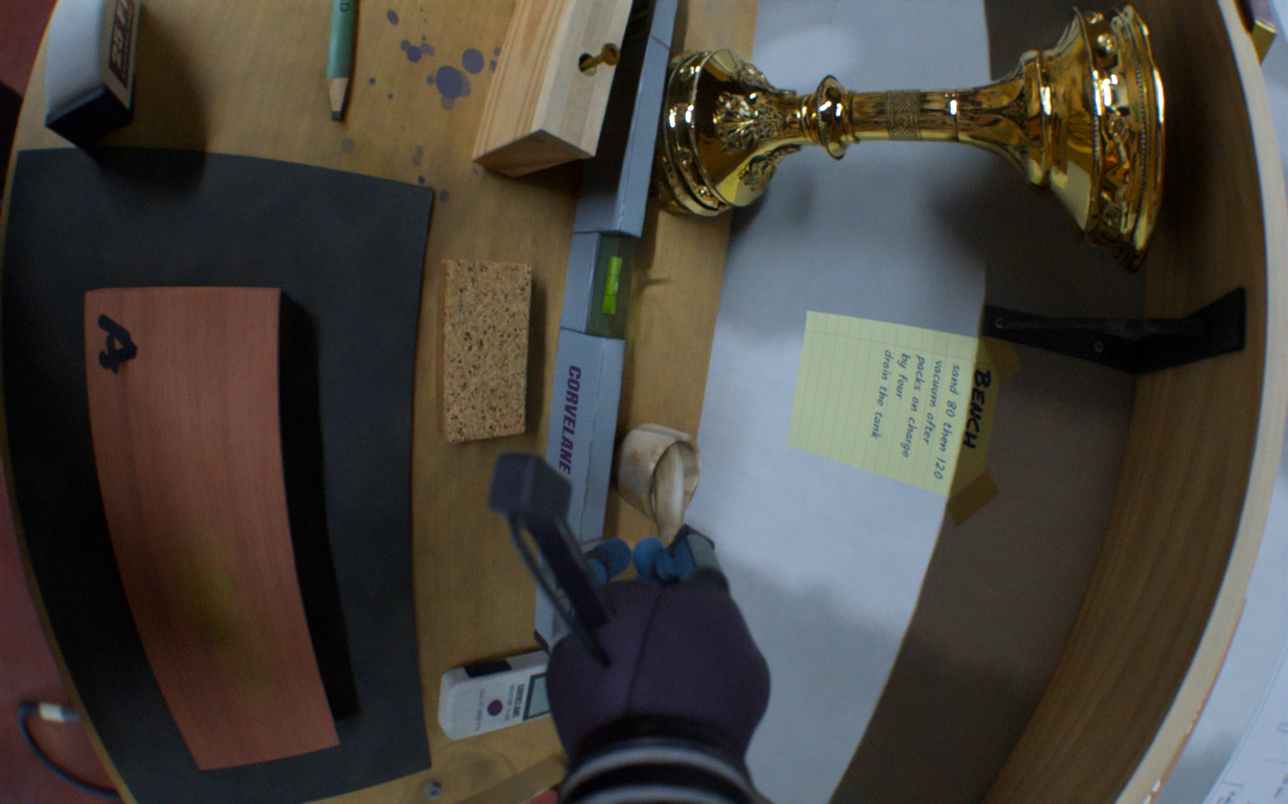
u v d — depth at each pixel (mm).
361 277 241
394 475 279
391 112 232
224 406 171
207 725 155
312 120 197
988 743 279
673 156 353
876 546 387
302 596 232
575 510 347
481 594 351
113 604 121
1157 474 153
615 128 319
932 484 352
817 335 439
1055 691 220
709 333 509
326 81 196
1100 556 226
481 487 337
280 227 196
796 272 457
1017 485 297
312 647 221
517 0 270
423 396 291
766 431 480
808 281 447
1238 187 62
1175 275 148
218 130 154
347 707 262
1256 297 57
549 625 378
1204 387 105
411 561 300
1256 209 50
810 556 436
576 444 346
